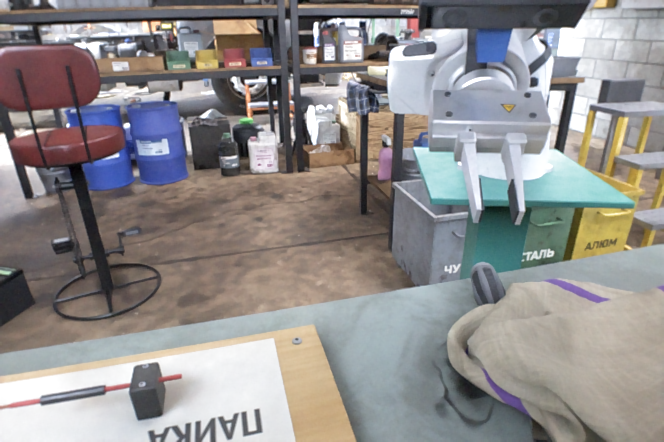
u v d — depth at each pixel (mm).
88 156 1471
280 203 2880
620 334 337
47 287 1953
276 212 2739
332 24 3960
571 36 4681
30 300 1811
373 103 2090
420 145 2386
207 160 3590
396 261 2102
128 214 2740
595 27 4361
